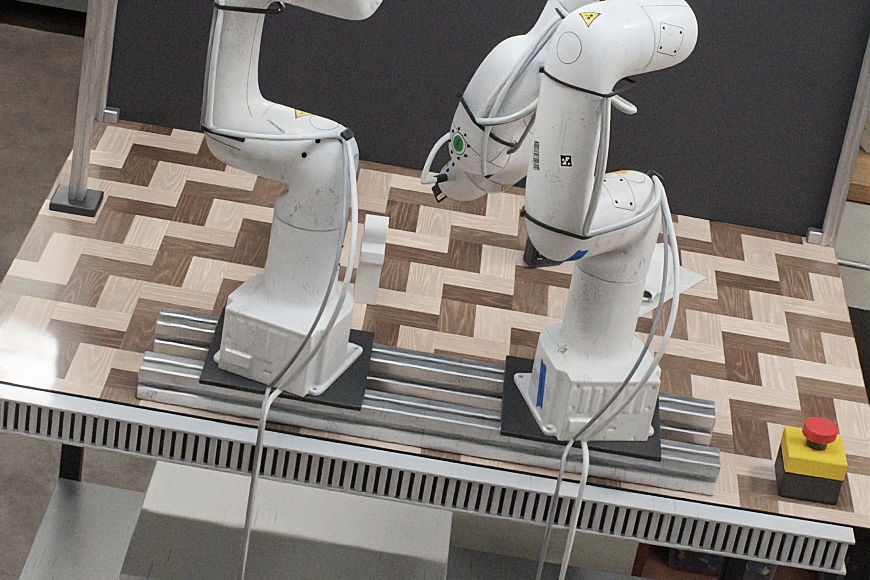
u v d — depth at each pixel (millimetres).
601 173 2308
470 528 3582
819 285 3053
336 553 2977
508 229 3058
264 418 2432
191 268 2810
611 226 2351
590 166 2313
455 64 3117
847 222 3300
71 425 2481
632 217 2400
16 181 4828
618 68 2284
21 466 3830
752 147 3139
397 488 2486
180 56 3140
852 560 2530
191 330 2589
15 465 3830
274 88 3151
